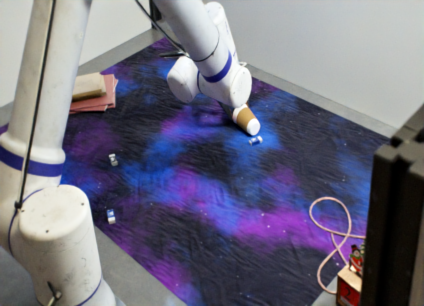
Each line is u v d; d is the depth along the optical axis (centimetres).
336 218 159.7
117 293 144.3
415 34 174.0
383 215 38.9
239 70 158.8
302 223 159.1
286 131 194.0
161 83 225.4
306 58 209.2
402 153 37.5
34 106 120.7
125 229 162.1
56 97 127.7
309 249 151.3
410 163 36.9
